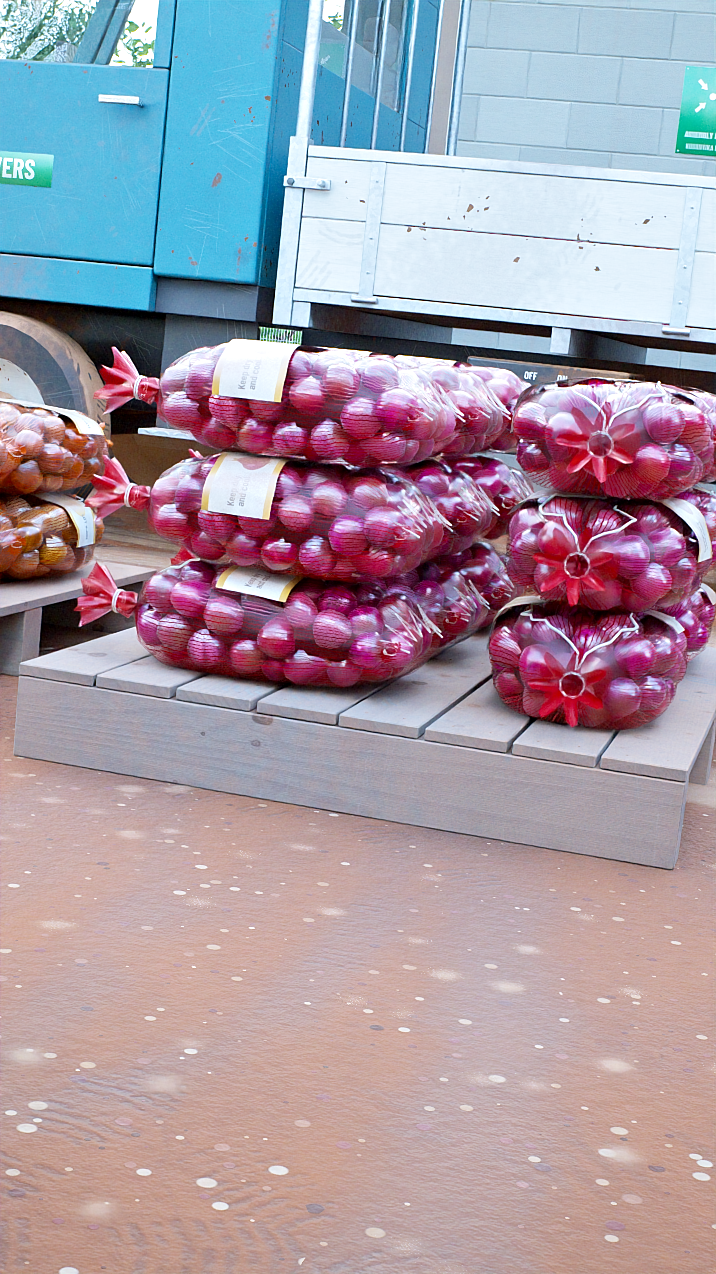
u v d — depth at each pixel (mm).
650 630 2625
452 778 2504
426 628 2725
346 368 2551
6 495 3557
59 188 4964
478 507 2977
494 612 3426
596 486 2630
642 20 7485
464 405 2900
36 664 2665
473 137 7740
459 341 7870
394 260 4716
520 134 7684
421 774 2516
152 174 4885
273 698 2599
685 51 7455
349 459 2576
